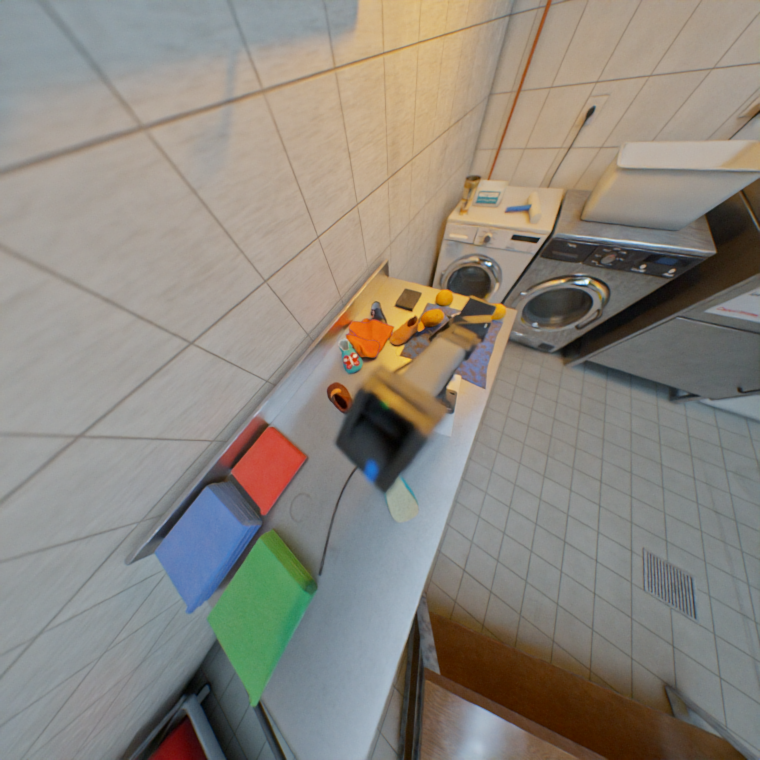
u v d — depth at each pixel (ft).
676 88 2.450
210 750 2.326
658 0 2.144
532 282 3.621
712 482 3.226
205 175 0.803
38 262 0.582
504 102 3.183
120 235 0.687
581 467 3.560
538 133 3.257
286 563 1.171
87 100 0.544
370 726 0.906
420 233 3.176
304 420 1.725
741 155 2.299
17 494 0.735
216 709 2.725
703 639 2.493
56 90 0.507
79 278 0.653
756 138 2.446
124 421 0.918
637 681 2.406
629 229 2.688
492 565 3.078
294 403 1.825
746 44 2.103
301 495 1.428
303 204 1.225
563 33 2.530
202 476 1.347
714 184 2.132
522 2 2.507
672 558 2.869
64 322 0.664
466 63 2.171
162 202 0.736
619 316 3.653
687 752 1.901
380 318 2.090
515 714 1.700
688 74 2.355
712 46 2.185
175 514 1.283
